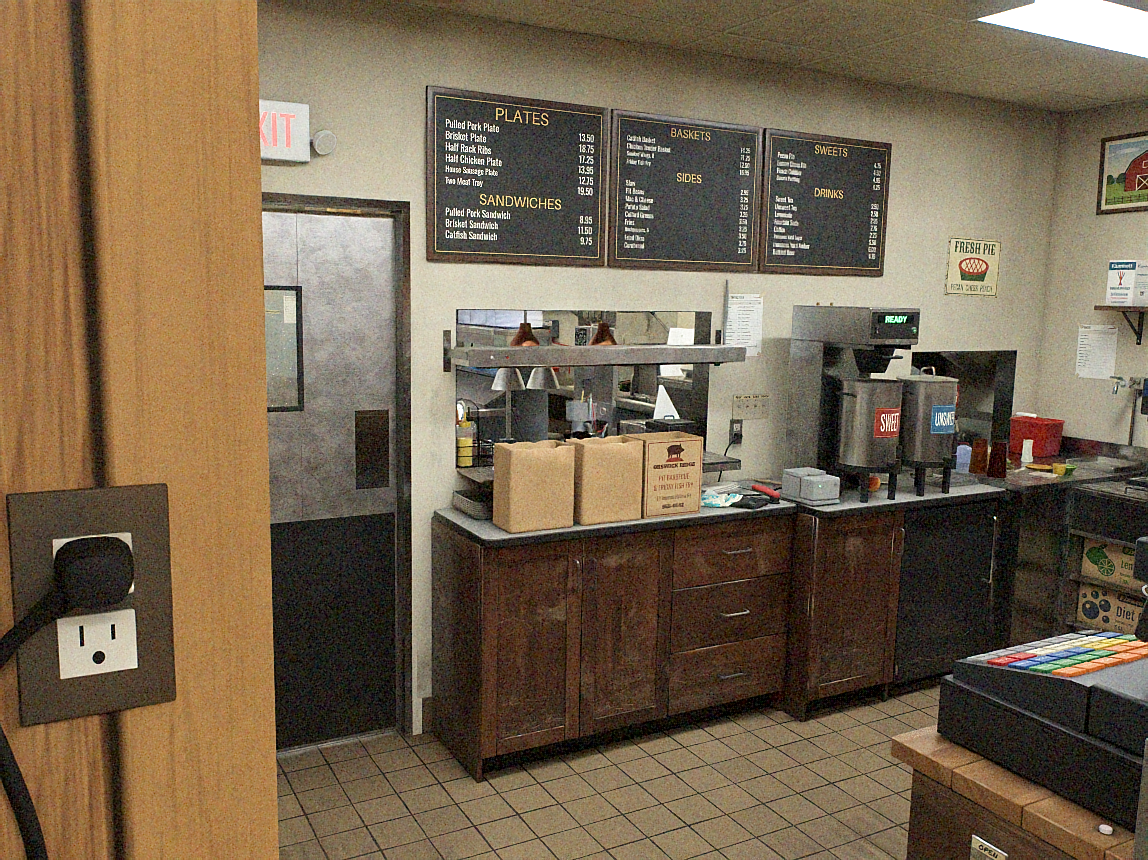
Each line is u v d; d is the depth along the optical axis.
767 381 4.513
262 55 3.280
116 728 0.498
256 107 0.489
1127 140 4.908
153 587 0.492
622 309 4.088
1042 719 1.638
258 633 0.526
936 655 4.420
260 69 3.283
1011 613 4.468
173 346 0.486
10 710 0.474
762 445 4.552
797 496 4.055
